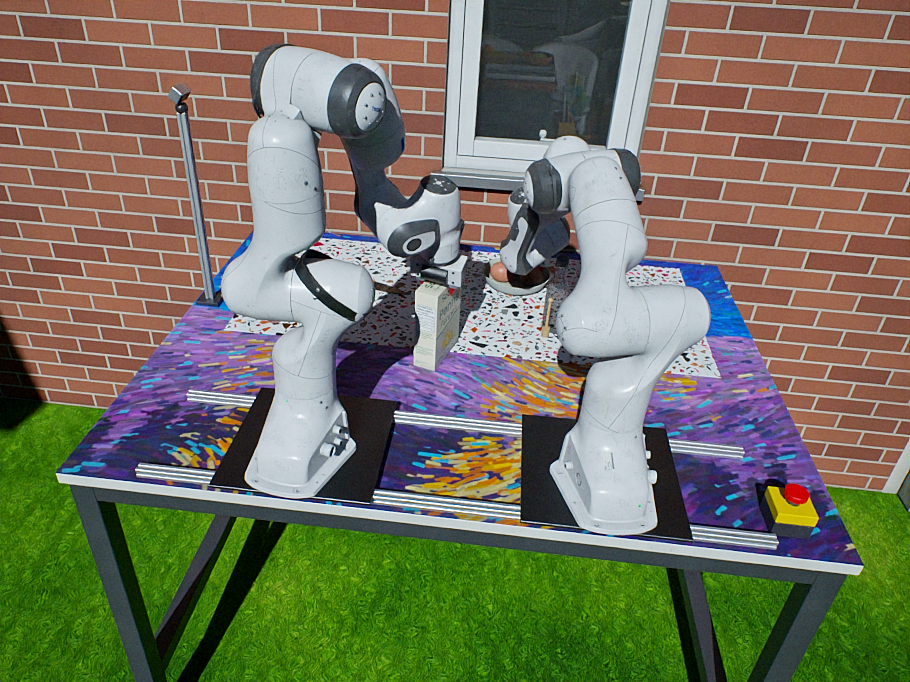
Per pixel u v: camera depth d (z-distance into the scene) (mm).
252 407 1435
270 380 1557
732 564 1233
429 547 2307
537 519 1210
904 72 1851
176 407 1466
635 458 1207
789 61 1868
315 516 1290
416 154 2121
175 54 2044
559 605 2139
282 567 2217
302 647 1989
